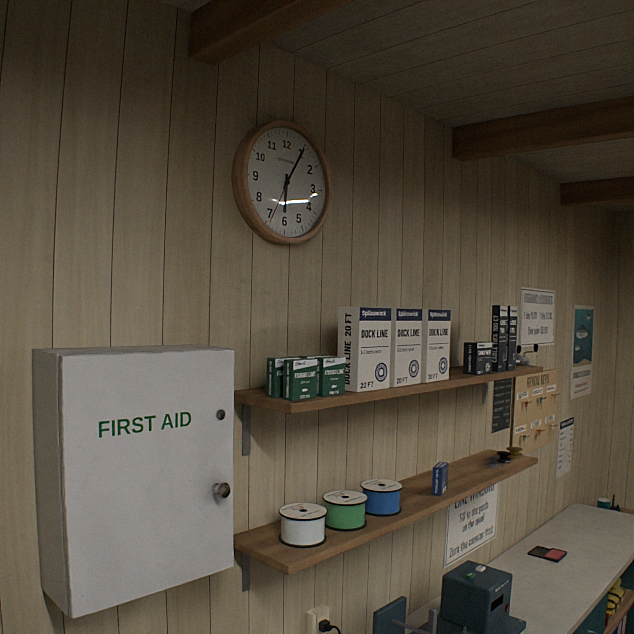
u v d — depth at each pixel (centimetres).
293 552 126.0
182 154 121.8
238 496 136.4
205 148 126.1
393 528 145.6
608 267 338.8
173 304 122.0
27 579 99.3
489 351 183.7
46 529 97.3
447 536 207.5
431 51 139.2
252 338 138.1
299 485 151.2
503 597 176.7
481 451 223.7
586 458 322.1
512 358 196.5
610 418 346.1
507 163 233.1
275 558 122.4
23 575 98.8
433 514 200.3
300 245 148.6
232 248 132.8
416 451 190.5
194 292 125.7
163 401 104.0
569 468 300.2
